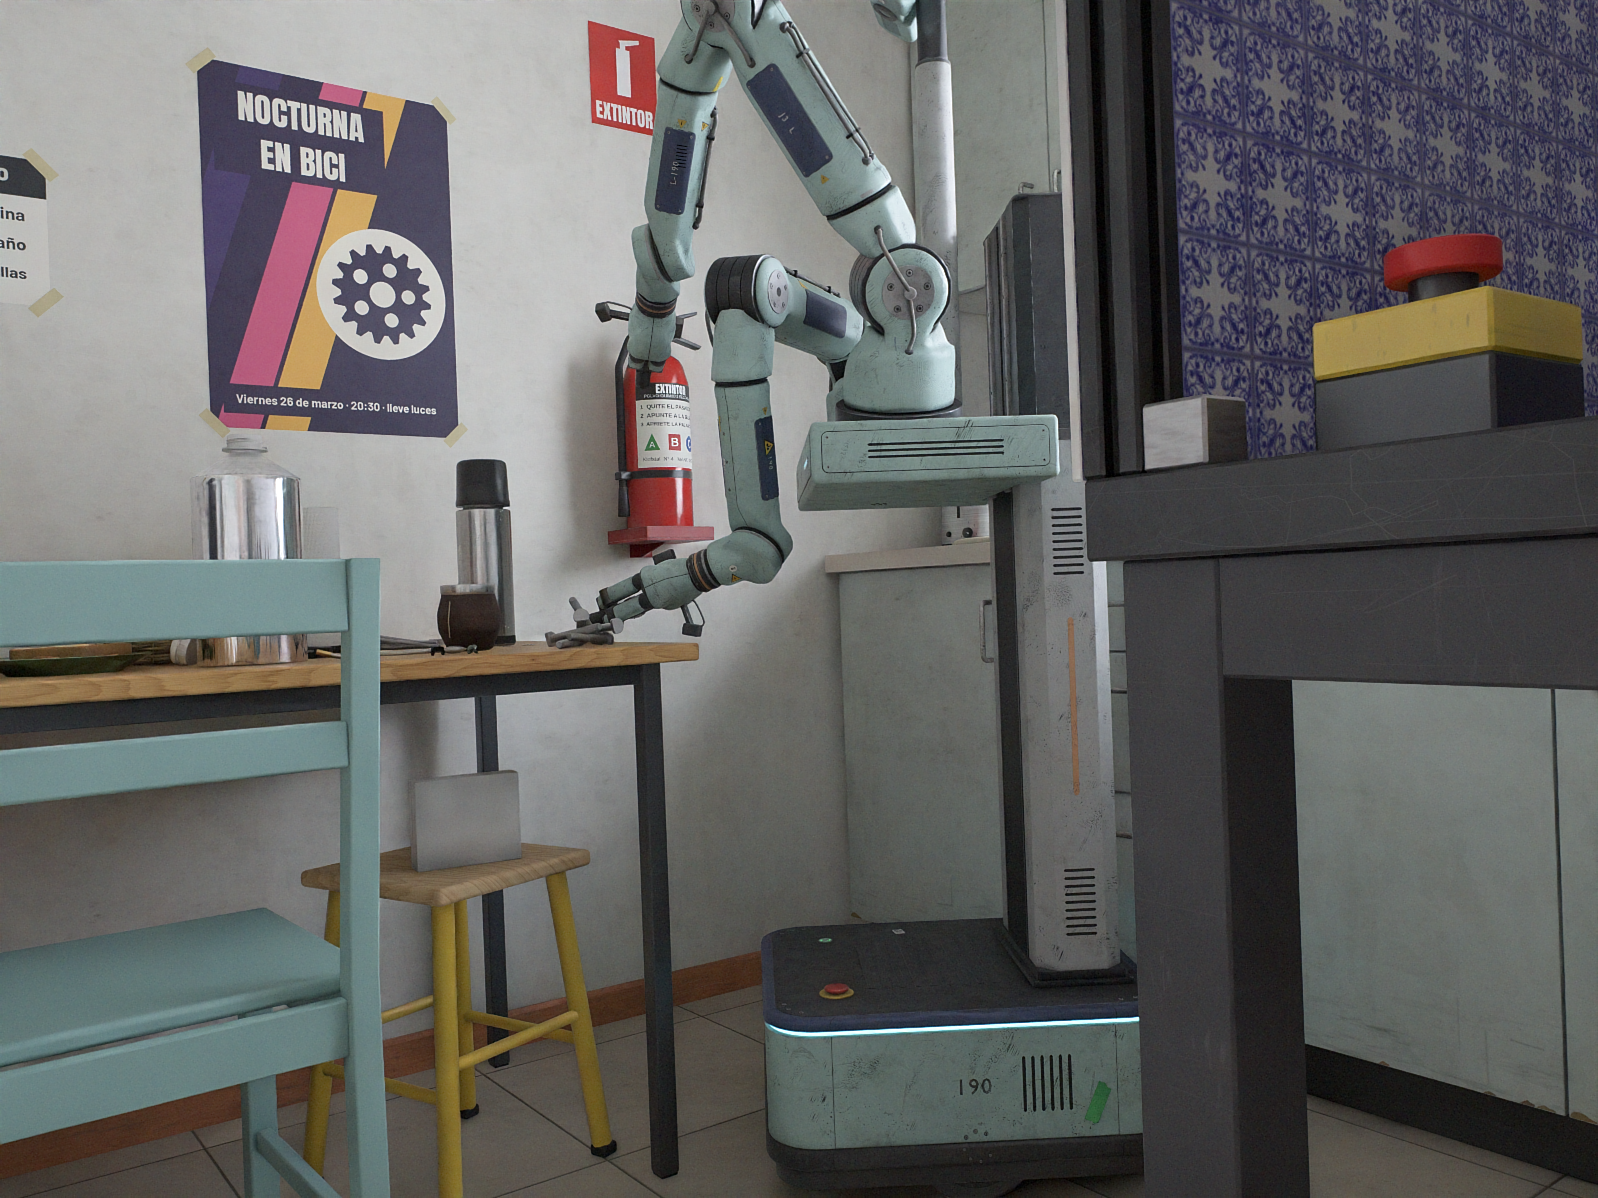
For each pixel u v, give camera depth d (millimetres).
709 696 2627
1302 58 620
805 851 2767
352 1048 1239
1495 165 726
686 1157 1853
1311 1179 1714
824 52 2840
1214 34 580
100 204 1974
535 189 2414
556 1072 2211
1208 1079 496
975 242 2814
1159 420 494
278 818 2115
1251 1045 492
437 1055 1650
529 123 2409
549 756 2409
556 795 2417
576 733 2444
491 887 1707
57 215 1939
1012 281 1797
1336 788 1879
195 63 2058
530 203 2407
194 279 2053
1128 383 504
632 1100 2074
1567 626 383
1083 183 520
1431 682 419
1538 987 1662
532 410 2402
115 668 1488
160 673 1394
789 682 2750
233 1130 2011
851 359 1685
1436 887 1765
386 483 2233
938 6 1870
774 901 2715
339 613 1202
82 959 1357
